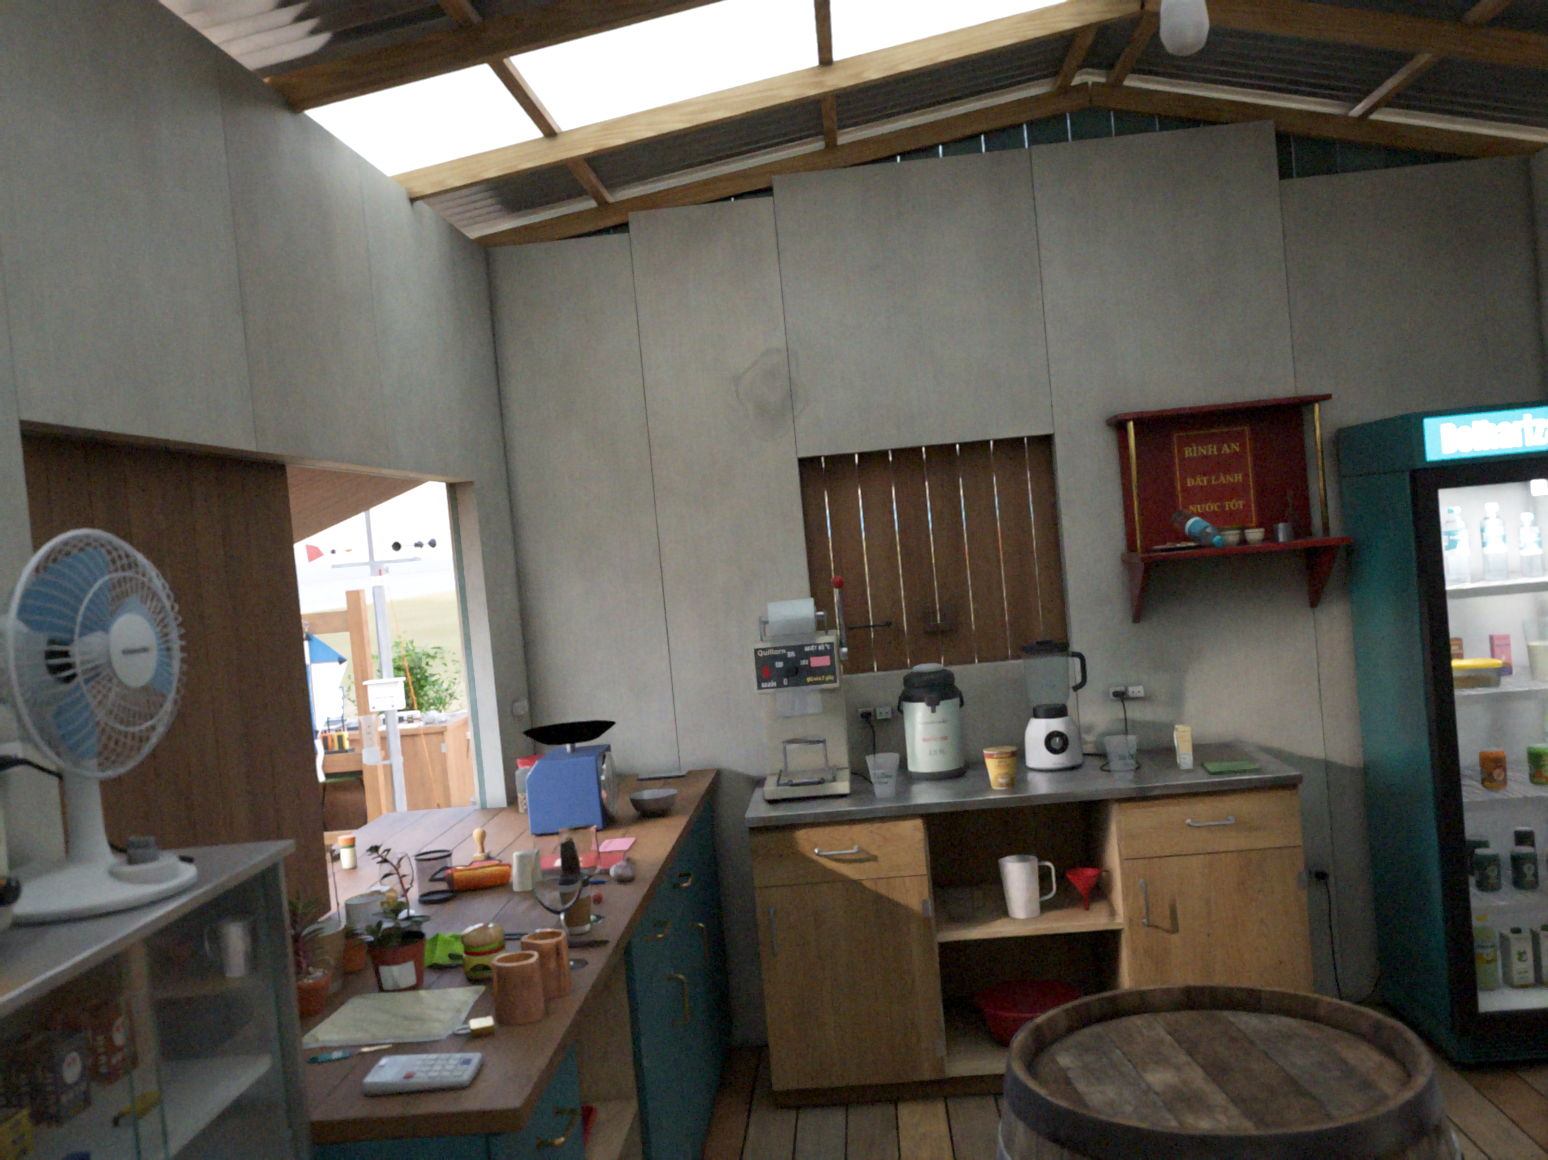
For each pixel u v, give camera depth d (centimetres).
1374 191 443.8
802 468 467.6
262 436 272.1
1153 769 416.5
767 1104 417.0
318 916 301.8
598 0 295.8
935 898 445.1
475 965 248.0
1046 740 427.9
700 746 463.4
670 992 342.7
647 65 358.8
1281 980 397.3
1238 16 366.8
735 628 461.3
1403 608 402.1
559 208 466.9
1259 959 397.5
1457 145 443.0
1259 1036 205.2
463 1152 190.3
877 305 454.6
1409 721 405.2
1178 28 208.8
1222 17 367.0
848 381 456.1
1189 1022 213.4
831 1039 405.8
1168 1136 169.9
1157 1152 170.3
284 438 282.6
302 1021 234.9
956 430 454.5
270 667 288.9
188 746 251.4
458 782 827.3
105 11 226.2
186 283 245.9
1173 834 397.7
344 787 879.1
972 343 453.2
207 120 260.3
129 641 155.9
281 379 283.8
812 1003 405.7
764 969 406.2
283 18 284.6
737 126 423.1
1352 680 449.7
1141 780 401.5
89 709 150.0
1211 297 448.1
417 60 298.6
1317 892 452.9
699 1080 377.8
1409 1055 188.6
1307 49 405.1
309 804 302.4
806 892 404.7
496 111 363.4
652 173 455.0
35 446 212.4
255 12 277.8
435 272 400.9
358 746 811.9
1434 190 442.7
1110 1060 201.5
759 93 375.1
